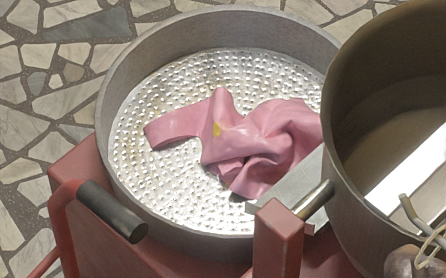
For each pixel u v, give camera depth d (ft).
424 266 2.679
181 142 7.582
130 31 10.155
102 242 7.554
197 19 7.721
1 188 9.349
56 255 5.773
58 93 9.822
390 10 5.738
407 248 2.889
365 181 6.265
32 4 10.325
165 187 7.408
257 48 7.970
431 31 5.934
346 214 5.494
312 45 7.722
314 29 7.606
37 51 10.054
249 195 7.335
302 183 6.677
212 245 6.962
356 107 6.152
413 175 5.186
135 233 4.861
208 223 7.270
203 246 6.994
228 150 7.282
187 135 7.605
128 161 7.511
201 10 7.690
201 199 7.360
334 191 5.541
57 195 5.270
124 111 7.713
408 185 5.160
